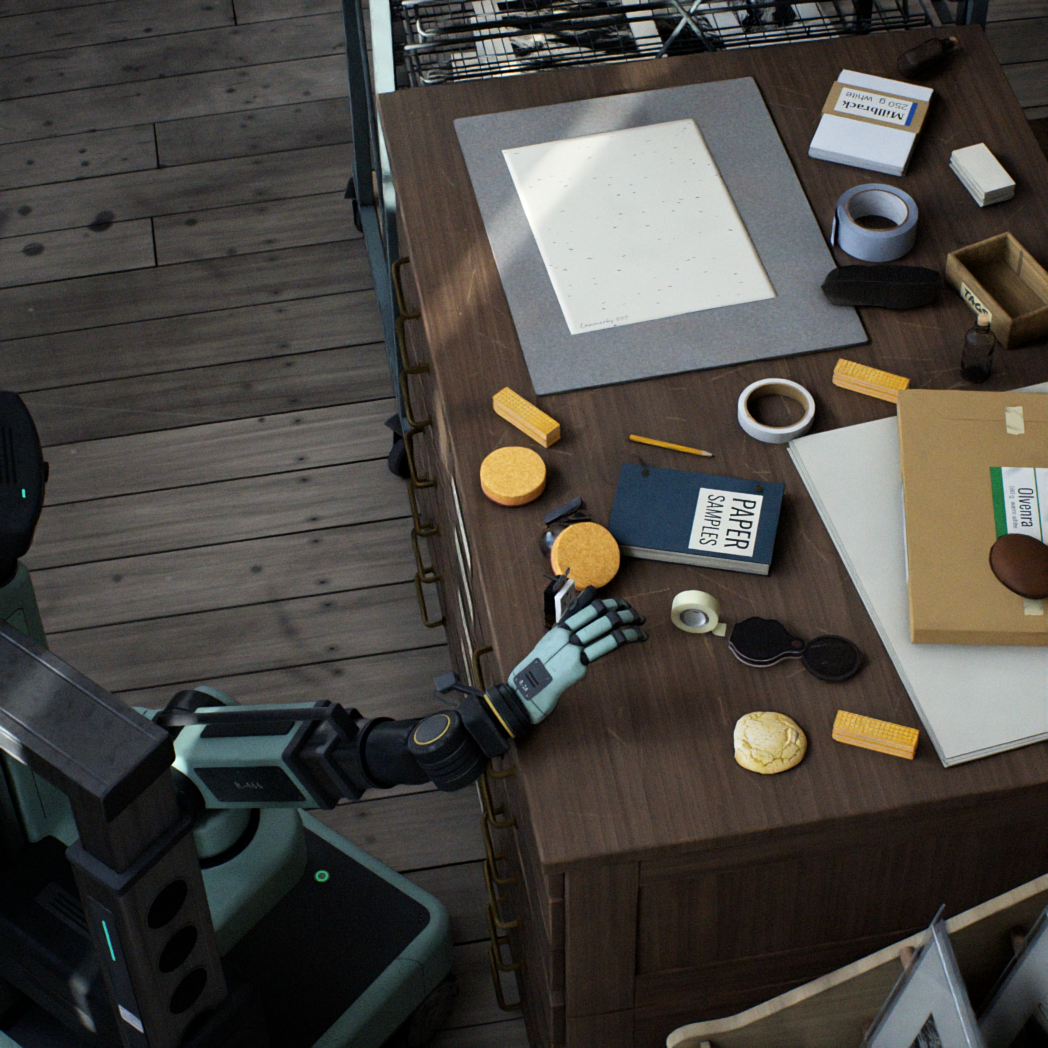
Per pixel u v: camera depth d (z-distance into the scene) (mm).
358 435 4427
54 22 5231
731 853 2839
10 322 4633
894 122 3547
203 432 4439
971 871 2973
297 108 5022
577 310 3325
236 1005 3054
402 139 3570
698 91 3622
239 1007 3057
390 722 2901
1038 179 3497
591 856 2773
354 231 4776
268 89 5064
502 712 2823
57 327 4621
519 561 3051
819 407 3212
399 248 3798
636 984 3020
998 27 5169
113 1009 2996
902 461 3109
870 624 2978
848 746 2862
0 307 4660
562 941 2969
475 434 3190
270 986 3397
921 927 3045
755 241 3409
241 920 3187
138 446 4419
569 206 3460
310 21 5209
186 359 4559
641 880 2848
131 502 4333
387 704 4040
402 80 3806
